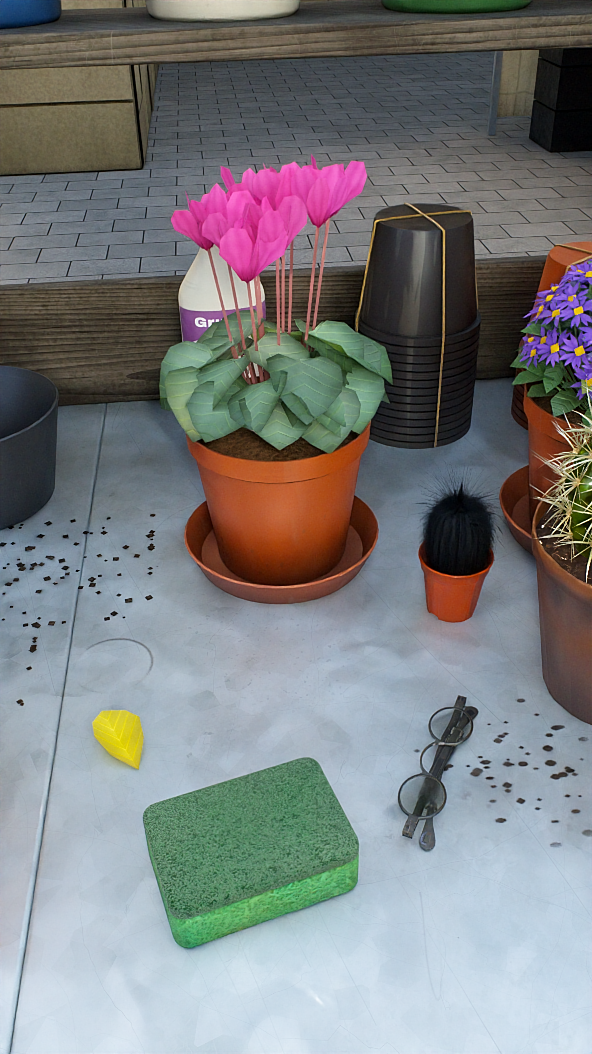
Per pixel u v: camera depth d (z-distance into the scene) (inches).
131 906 17.68
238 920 16.94
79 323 33.52
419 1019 15.79
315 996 16.16
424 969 16.53
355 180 21.79
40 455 27.90
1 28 23.28
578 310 22.24
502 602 25.04
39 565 26.81
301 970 16.56
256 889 16.62
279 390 21.44
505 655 23.30
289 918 17.41
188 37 22.77
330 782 20.07
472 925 17.21
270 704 22.05
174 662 23.33
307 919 17.38
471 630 24.11
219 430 21.84
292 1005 16.04
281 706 21.98
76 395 35.11
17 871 18.38
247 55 23.14
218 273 30.09
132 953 16.89
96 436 33.32
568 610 19.49
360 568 25.80
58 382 34.73
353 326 34.68
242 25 22.85
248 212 20.92
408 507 29.03
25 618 24.89
